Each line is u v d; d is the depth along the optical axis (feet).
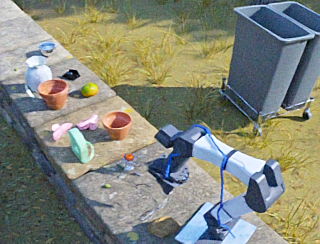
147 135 5.012
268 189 2.690
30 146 6.895
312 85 8.070
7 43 6.961
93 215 4.421
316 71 7.679
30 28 7.484
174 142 3.245
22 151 7.562
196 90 9.637
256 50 7.214
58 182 5.701
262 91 7.541
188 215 4.009
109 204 4.096
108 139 4.927
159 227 3.704
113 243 4.353
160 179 3.555
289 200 6.889
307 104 8.564
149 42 11.605
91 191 4.232
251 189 2.699
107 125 4.880
